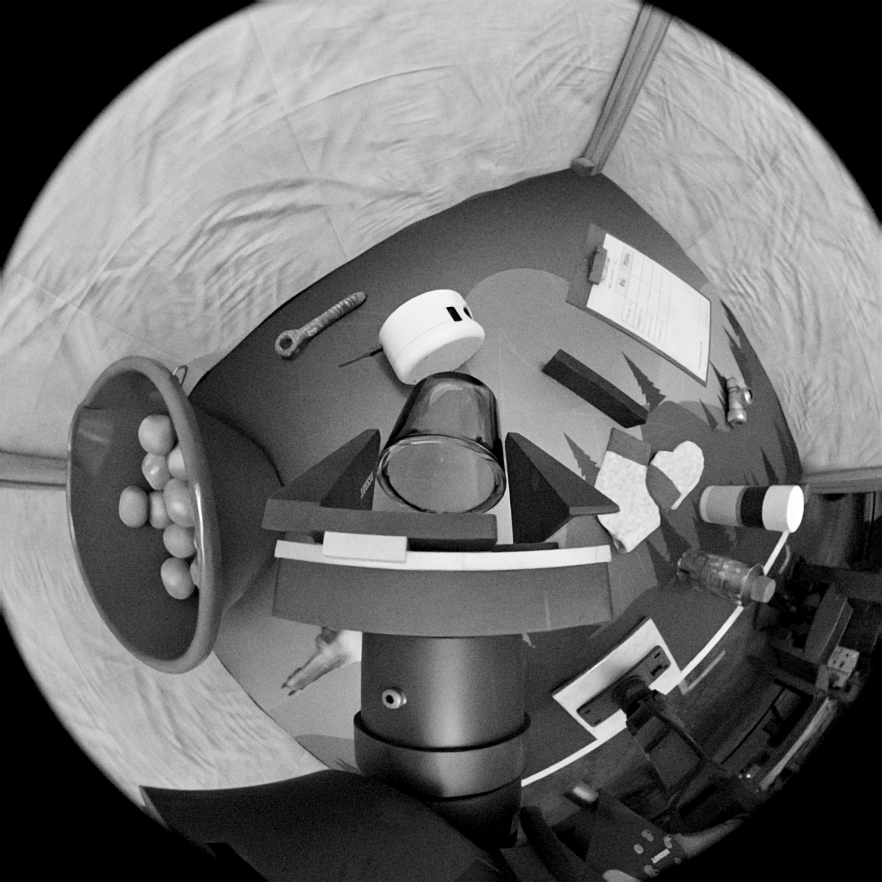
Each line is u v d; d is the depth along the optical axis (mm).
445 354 350
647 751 186
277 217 290
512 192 483
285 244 341
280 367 436
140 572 259
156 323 270
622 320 450
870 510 866
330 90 155
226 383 432
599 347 447
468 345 360
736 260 372
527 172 473
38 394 122
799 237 189
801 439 415
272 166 215
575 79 229
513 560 81
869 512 878
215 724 248
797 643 655
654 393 441
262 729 324
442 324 315
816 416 344
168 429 284
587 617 72
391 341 336
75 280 108
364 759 55
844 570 595
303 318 445
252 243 301
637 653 380
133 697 145
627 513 396
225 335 401
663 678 372
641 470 417
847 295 143
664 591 405
